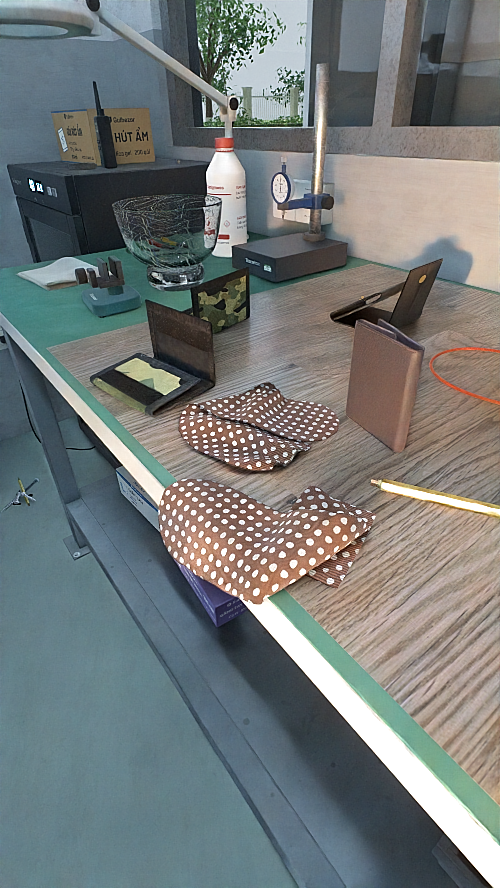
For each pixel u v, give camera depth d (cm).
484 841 21.7
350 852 70.6
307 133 112.5
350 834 72.4
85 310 81.7
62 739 102.7
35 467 184.1
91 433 187.9
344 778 78.5
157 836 88.4
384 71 92.1
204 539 36.9
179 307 81.9
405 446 46.1
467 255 89.2
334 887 67.5
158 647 98.9
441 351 64.2
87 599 132.6
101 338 70.8
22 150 158.8
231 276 69.0
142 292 89.5
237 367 61.5
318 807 75.3
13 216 165.8
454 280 93.1
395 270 97.9
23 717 106.6
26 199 142.1
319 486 41.4
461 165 84.2
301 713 87.2
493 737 24.5
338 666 27.9
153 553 120.3
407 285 63.6
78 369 62.1
